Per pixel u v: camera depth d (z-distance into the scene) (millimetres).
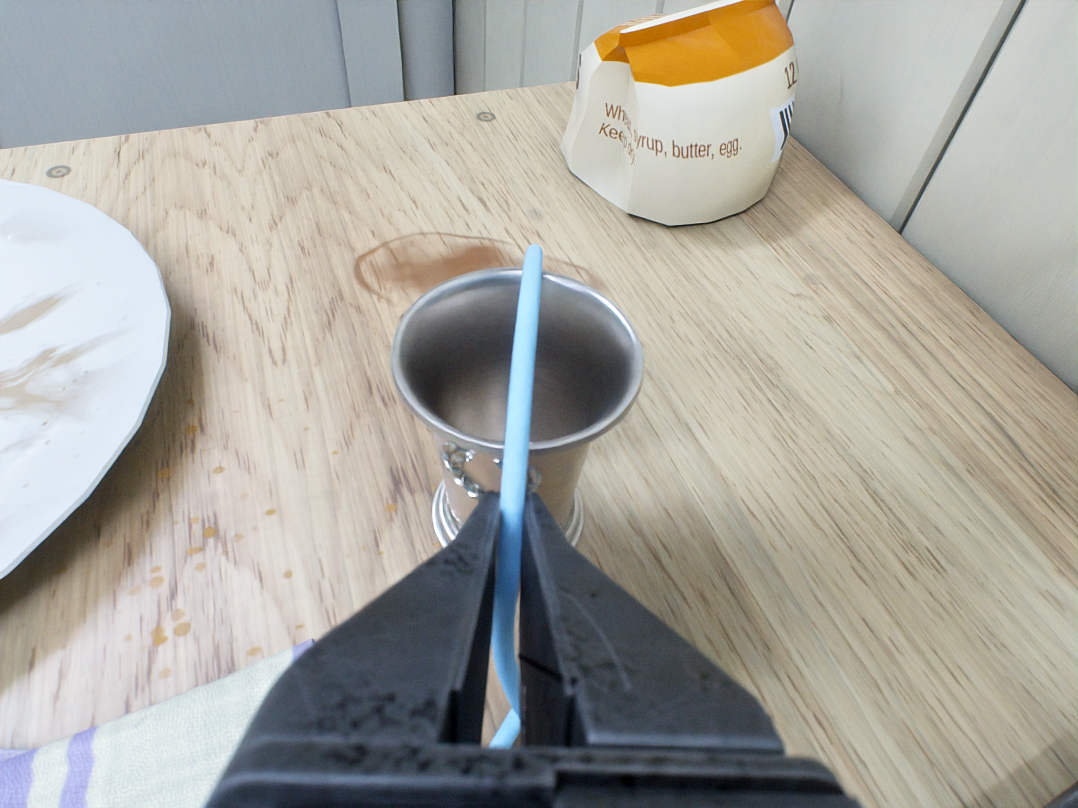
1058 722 193
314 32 871
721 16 306
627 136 314
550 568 111
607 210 332
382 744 69
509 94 398
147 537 211
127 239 267
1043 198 273
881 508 234
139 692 183
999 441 256
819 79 367
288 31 860
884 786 180
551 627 95
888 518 232
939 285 312
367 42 893
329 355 262
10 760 159
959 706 194
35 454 213
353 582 206
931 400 267
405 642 88
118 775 155
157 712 165
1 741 173
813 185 357
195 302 275
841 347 282
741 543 222
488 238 312
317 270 292
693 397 260
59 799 151
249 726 73
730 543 222
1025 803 179
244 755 67
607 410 168
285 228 308
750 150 312
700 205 316
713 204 316
